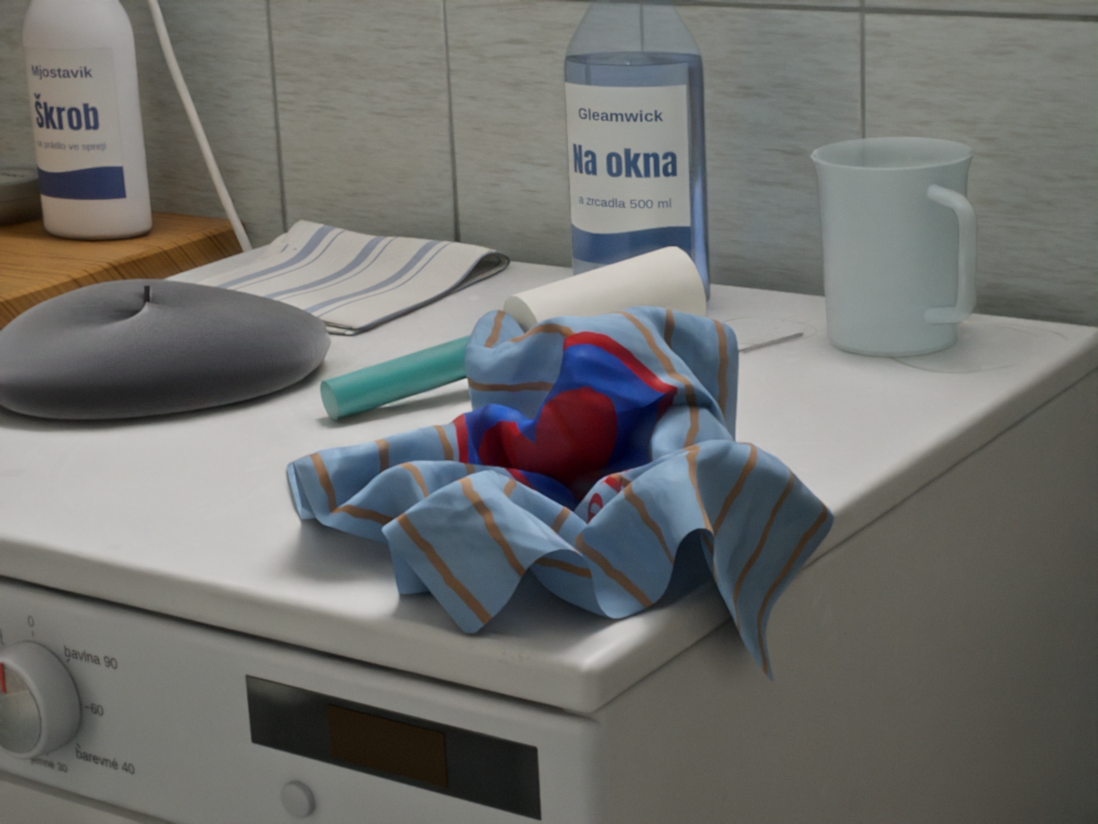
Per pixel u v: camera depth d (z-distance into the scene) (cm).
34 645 105.7
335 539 103.2
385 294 142.5
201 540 103.9
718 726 97.5
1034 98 132.5
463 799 93.6
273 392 125.6
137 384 120.5
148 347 122.0
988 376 122.1
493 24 152.1
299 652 97.4
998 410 118.3
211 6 165.4
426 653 93.0
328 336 129.2
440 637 92.5
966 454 115.7
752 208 144.9
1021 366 123.6
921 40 135.5
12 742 105.7
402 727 94.4
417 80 156.9
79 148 162.3
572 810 90.6
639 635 91.6
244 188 168.3
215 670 99.9
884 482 108.2
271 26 162.8
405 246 149.5
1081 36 130.0
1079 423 127.9
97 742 105.6
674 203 134.8
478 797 93.1
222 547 102.9
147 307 127.7
